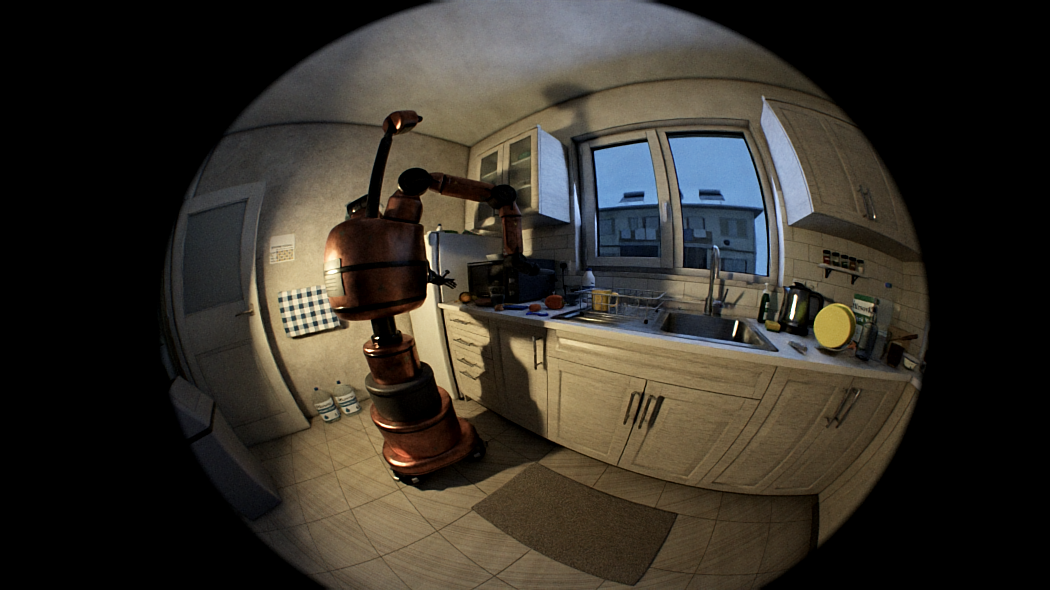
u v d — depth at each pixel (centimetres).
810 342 38.0
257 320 55.0
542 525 52.9
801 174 25.5
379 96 47.4
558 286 144.8
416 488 65.9
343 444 80.0
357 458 73.4
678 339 53.8
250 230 37.7
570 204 123.4
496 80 64.2
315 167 64.5
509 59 42.2
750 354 39.6
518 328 93.4
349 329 124.3
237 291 39.7
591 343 74.4
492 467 89.5
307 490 32.3
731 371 46.7
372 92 39.6
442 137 134.0
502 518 56.1
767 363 36.5
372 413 66.3
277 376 66.2
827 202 21.6
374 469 70.0
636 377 66.0
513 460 95.8
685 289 97.6
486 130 134.8
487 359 114.0
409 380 70.0
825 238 38.6
